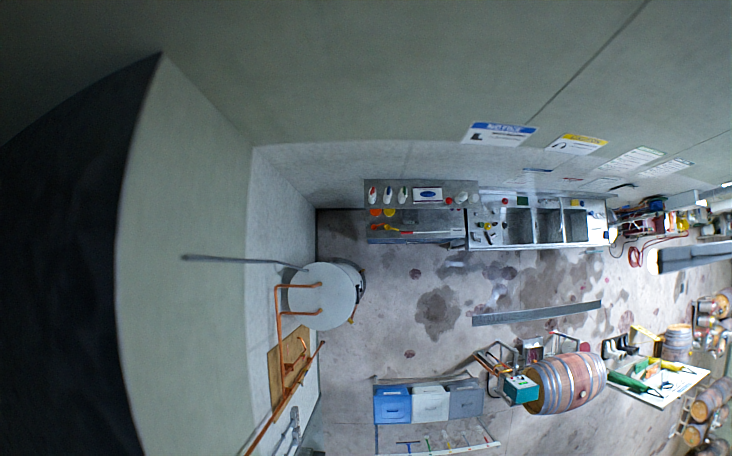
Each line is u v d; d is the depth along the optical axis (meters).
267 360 1.622
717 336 2.559
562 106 1.011
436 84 0.975
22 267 0.536
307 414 2.478
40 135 0.615
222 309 1.146
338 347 3.307
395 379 3.129
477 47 0.746
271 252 1.841
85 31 0.390
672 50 0.438
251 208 1.515
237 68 0.819
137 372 0.564
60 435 0.443
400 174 2.110
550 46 0.671
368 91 1.034
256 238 1.587
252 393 1.344
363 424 3.167
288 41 0.725
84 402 0.480
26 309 0.513
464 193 1.984
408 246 3.465
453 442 3.115
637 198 2.500
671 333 2.801
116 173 0.576
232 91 0.953
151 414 0.569
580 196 2.561
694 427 2.273
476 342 3.305
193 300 0.925
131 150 0.591
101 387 0.494
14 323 0.500
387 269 3.430
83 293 0.531
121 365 0.508
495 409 3.173
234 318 1.255
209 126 1.022
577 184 2.177
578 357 2.304
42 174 0.587
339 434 3.145
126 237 0.594
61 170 0.584
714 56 0.335
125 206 0.589
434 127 1.339
